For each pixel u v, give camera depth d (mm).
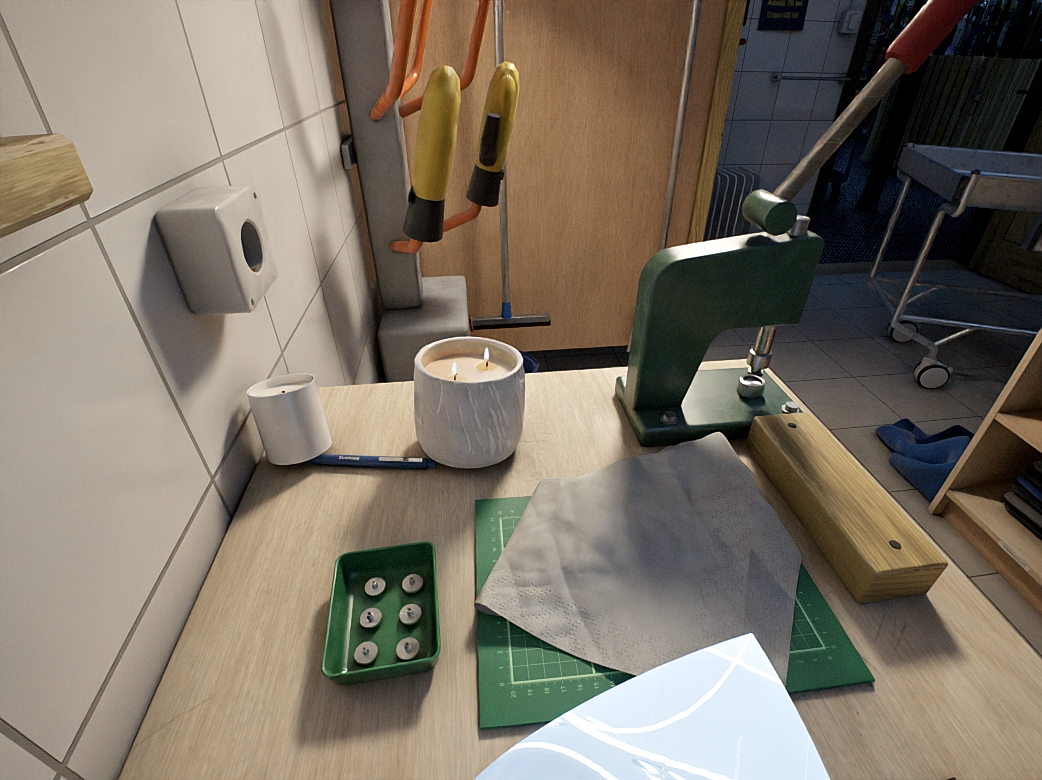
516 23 1306
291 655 318
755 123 2384
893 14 6803
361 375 933
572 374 591
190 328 375
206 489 382
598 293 1779
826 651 314
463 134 1443
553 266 1703
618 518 381
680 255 419
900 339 2205
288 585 360
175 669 309
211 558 381
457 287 1210
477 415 417
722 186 2267
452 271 1672
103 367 282
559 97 1417
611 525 375
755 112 2356
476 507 417
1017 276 2704
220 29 447
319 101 764
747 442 479
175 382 351
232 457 426
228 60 461
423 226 807
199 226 341
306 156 684
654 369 470
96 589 263
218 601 349
